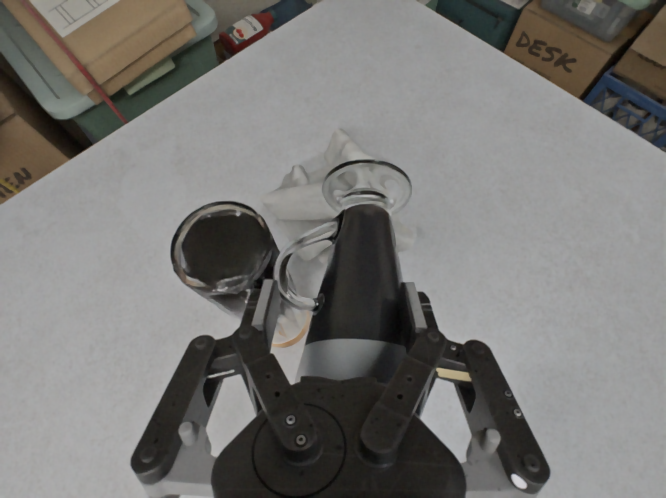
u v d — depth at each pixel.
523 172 0.515
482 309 0.441
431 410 0.400
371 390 0.139
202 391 0.144
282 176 0.530
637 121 1.383
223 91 0.602
